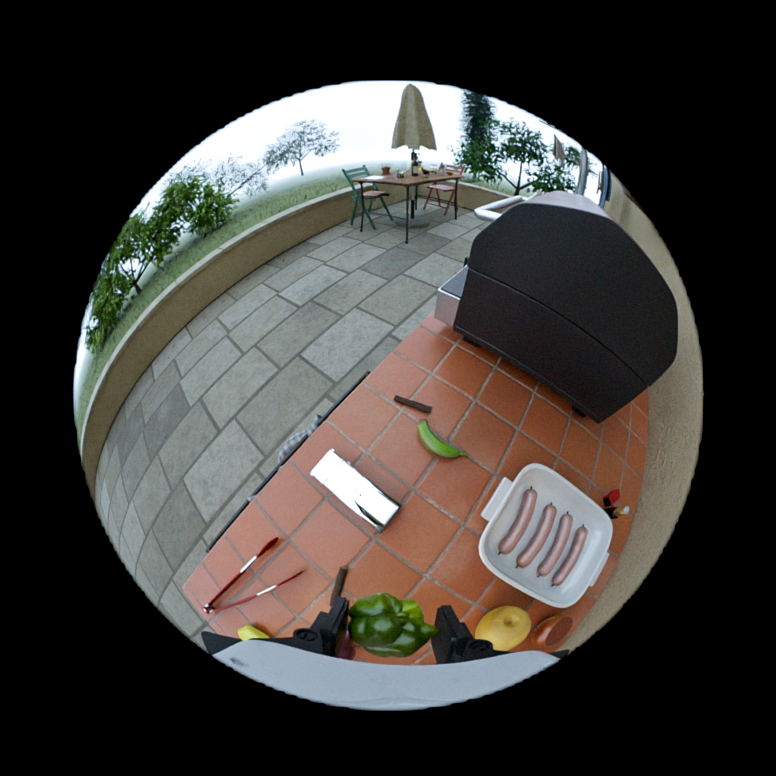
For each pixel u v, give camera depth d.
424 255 2.150
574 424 0.381
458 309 0.410
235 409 1.336
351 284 1.910
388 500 0.311
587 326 0.249
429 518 0.323
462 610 0.243
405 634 0.070
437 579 0.274
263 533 0.310
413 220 2.547
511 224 0.226
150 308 1.395
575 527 0.280
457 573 0.276
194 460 1.160
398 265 2.047
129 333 1.267
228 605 0.215
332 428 0.402
